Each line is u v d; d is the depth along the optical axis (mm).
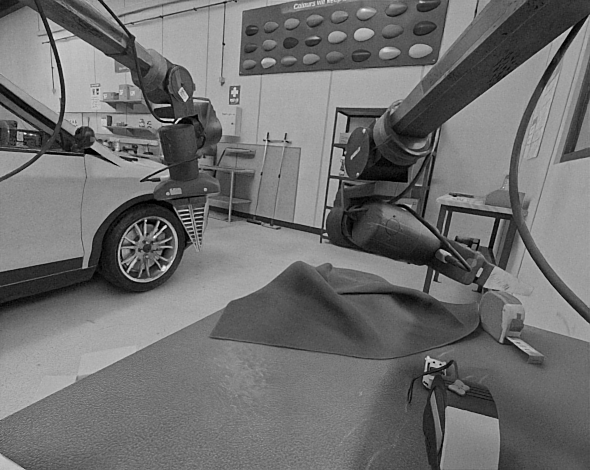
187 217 560
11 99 1483
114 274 2001
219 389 372
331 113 4315
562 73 1695
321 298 572
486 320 580
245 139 5133
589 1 159
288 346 470
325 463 291
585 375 473
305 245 4021
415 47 3598
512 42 184
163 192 518
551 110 1767
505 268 1879
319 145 4480
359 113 3991
